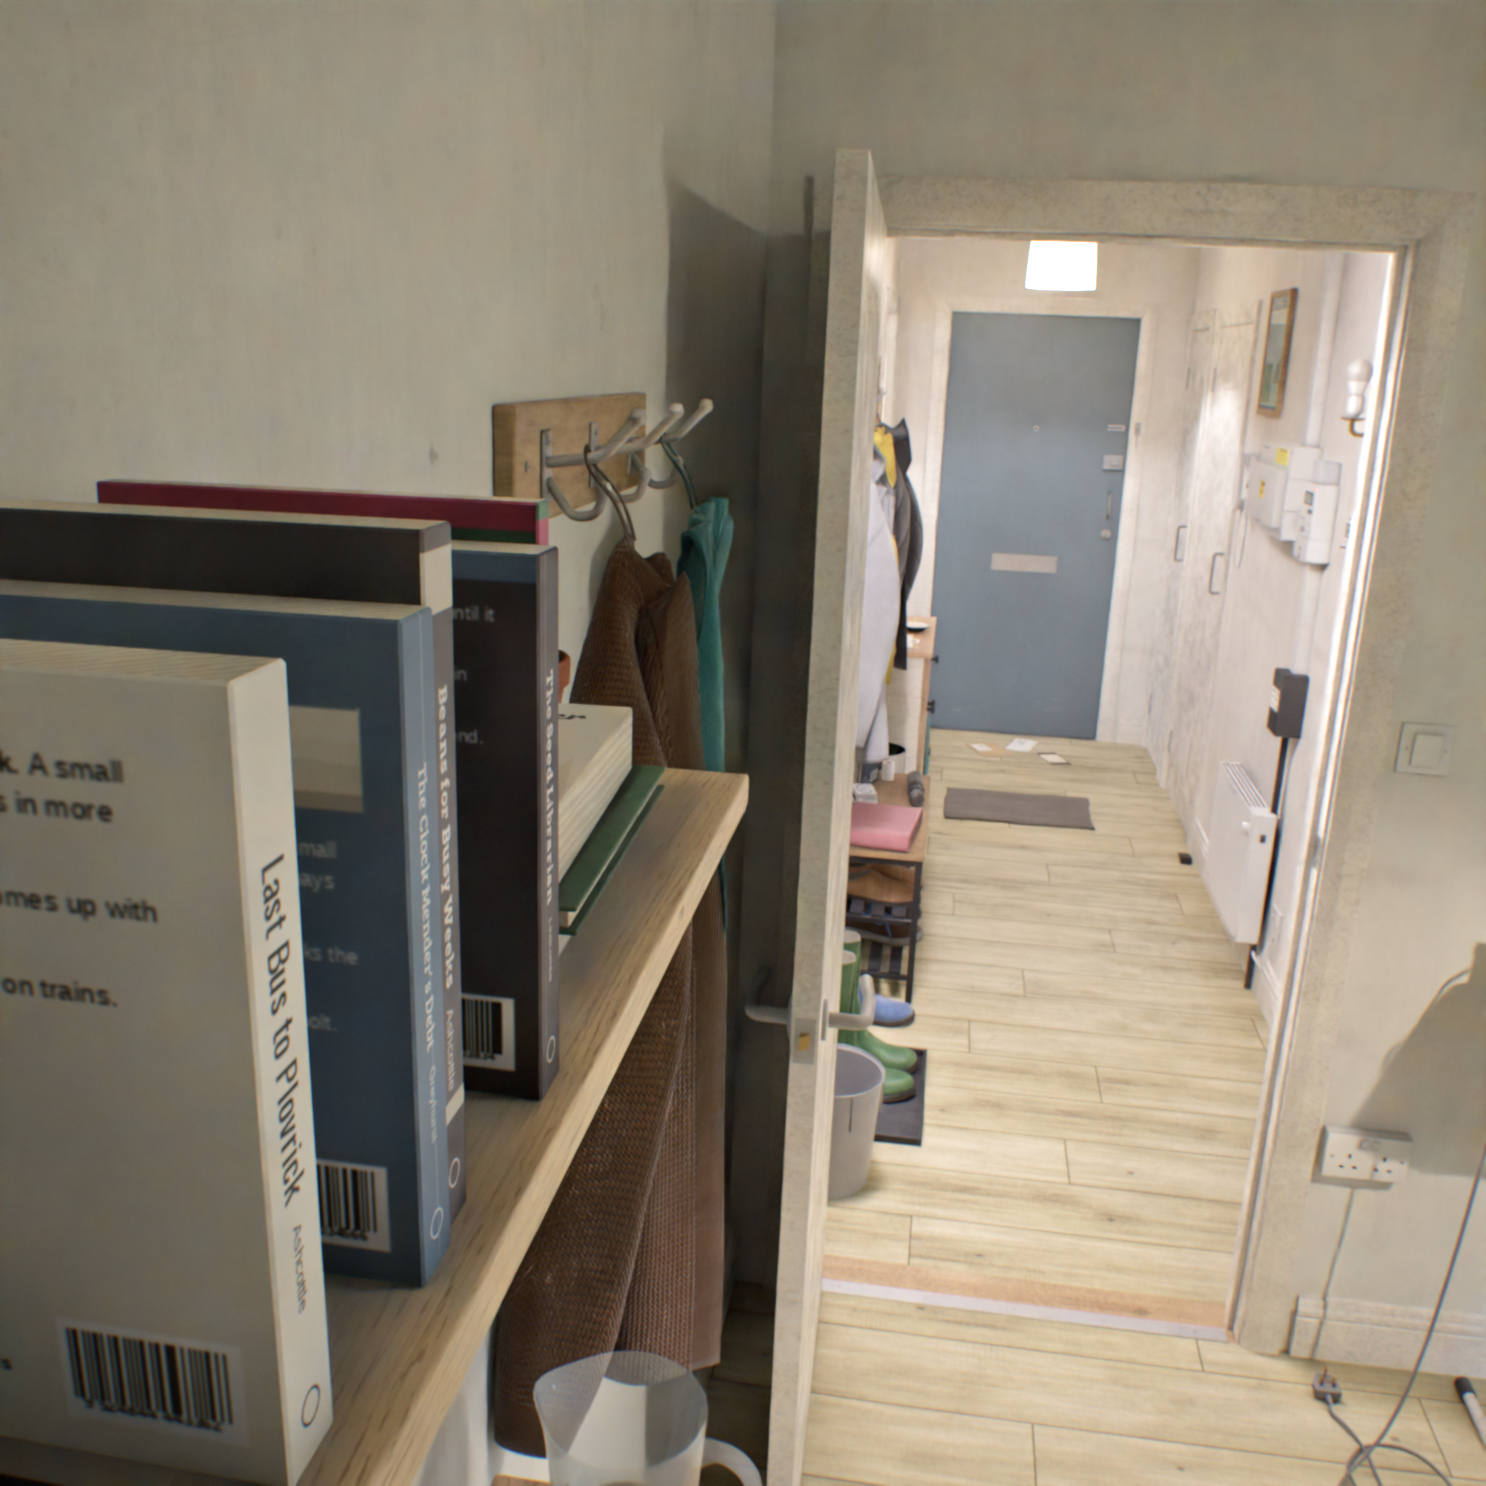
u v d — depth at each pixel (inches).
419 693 13.97
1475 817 88.96
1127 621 260.88
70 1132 11.88
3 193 18.12
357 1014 14.62
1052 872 197.26
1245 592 185.48
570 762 25.71
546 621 17.87
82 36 19.42
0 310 18.27
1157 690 254.07
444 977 15.69
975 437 256.41
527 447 39.28
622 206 50.39
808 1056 64.40
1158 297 244.72
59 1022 11.59
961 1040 147.38
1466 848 89.59
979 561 262.41
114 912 11.20
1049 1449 91.53
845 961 134.83
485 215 36.36
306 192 26.49
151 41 21.07
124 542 14.58
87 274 20.05
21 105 18.30
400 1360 14.35
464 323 35.49
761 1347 100.36
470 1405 43.15
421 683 14.00
